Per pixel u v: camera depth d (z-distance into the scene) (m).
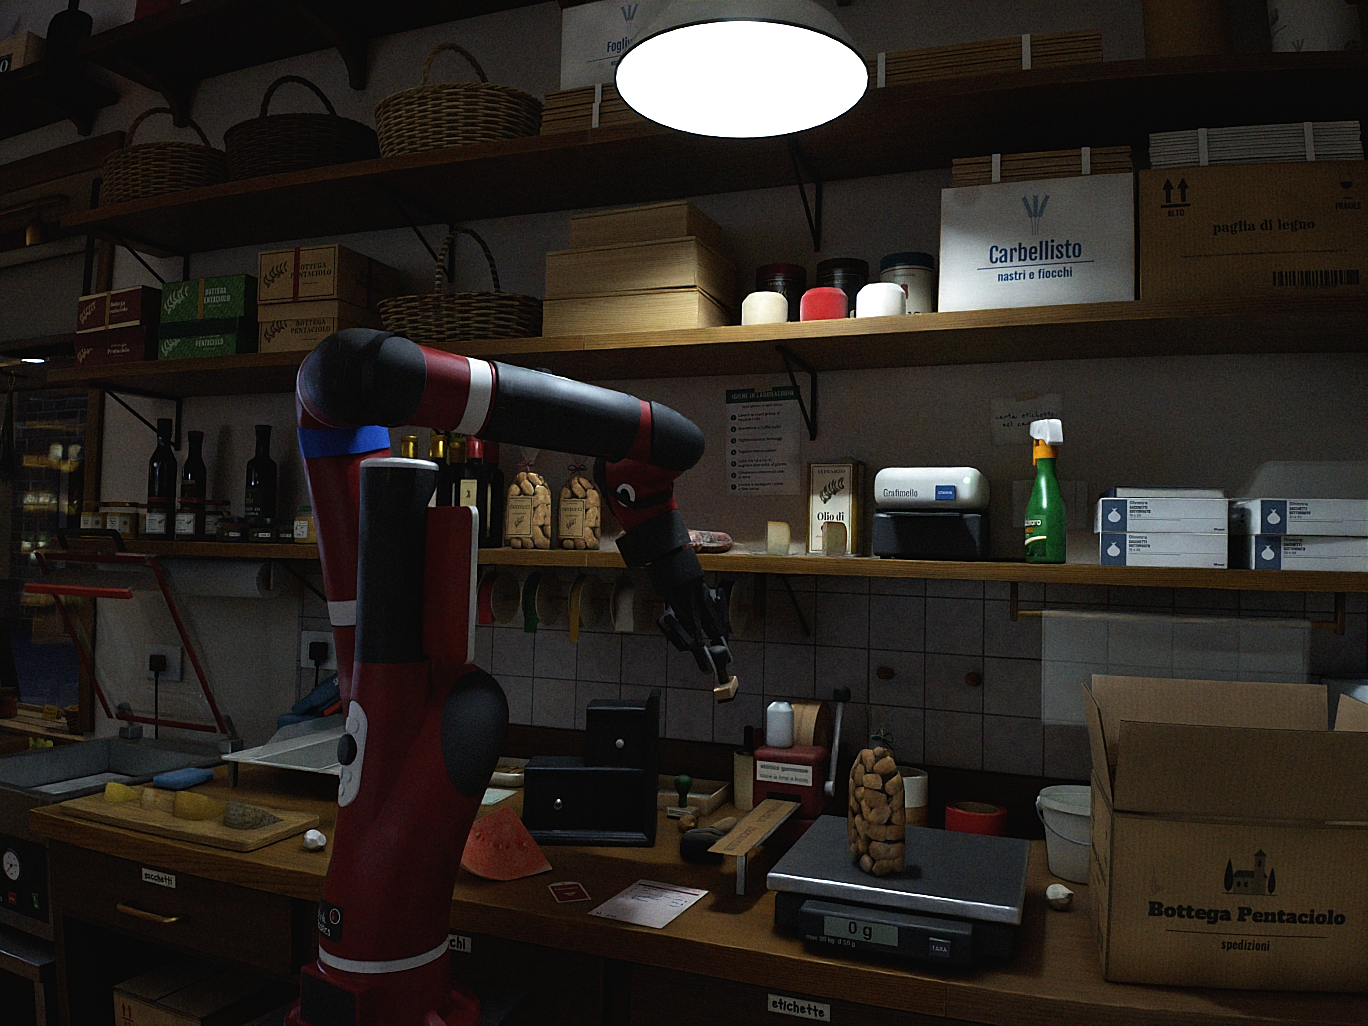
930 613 1.781
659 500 1.360
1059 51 1.470
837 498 1.780
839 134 1.670
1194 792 1.062
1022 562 1.634
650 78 1.417
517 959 1.302
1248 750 1.023
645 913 1.284
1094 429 1.706
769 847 1.577
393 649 1.048
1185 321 1.414
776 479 1.900
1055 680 1.704
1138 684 1.340
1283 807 1.041
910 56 1.550
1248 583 1.377
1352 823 1.131
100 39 2.247
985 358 1.725
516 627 2.082
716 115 1.497
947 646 1.769
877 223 1.851
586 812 1.583
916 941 1.128
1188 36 1.479
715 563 1.656
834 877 1.218
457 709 1.081
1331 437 1.575
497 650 2.096
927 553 1.578
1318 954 1.030
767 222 1.927
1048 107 1.543
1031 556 1.525
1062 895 1.323
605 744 1.590
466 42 2.188
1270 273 1.374
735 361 1.794
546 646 2.055
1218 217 1.402
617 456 1.225
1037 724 1.712
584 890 1.364
